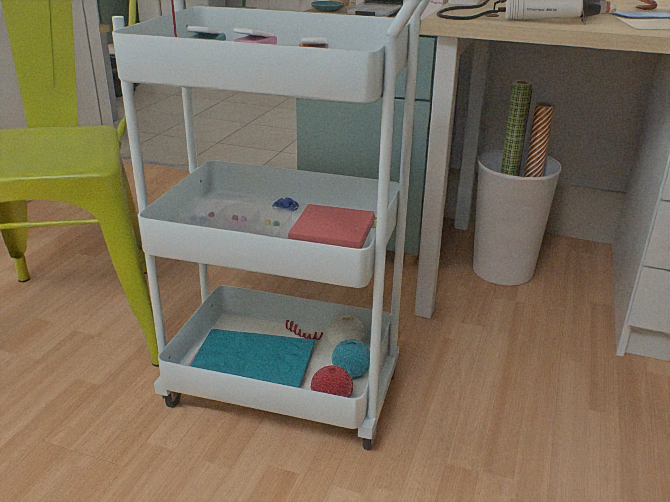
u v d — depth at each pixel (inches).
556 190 82.70
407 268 76.97
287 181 53.94
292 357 54.49
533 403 56.69
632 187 73.29
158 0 186.54
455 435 53.16
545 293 72.57
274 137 117.84
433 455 51.22
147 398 56.47
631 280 61.44
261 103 136.91
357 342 53.24
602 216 82.20
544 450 51.87
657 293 58.01
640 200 65.10
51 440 51.97
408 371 60.25
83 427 53.29
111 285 72.60
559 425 54.36
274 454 51.05
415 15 43.26
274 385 48.62
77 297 70.34
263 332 59.03
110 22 187.04
